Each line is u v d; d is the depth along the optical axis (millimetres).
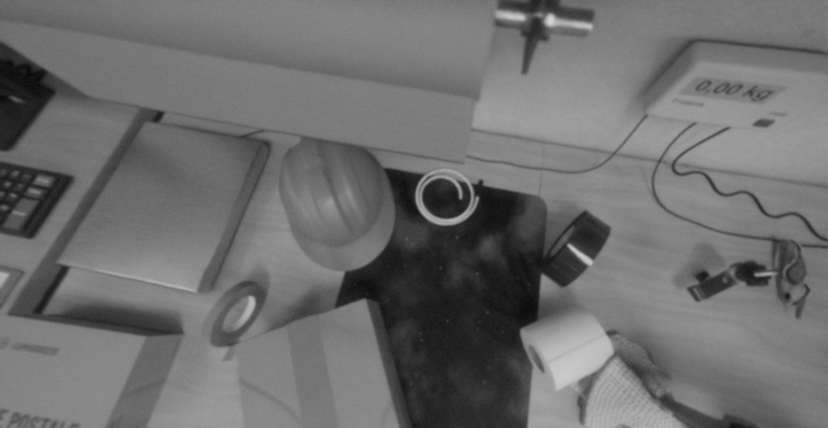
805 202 636
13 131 702
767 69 396
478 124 707
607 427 493
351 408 439
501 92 598
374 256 614
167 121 744
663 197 647
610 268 602
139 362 503
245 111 431
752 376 536
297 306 593
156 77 397
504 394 534
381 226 624
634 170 670
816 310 568
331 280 608
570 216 639
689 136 602
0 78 561
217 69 354
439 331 571
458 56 263
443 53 263
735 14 392
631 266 602
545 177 670
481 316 578
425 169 684
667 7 399
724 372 539
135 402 508
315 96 365
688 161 672
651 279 593
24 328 517
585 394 522
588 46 470
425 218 645
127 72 401
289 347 467
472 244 624
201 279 572
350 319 480
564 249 491
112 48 360
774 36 408
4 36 387
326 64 303
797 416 516
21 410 478
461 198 649
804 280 586
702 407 522
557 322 496
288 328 476
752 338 555
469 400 533
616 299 582
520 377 542
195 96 421
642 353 547
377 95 340
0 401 483
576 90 554
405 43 263
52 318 550
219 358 567
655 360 547
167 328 587
